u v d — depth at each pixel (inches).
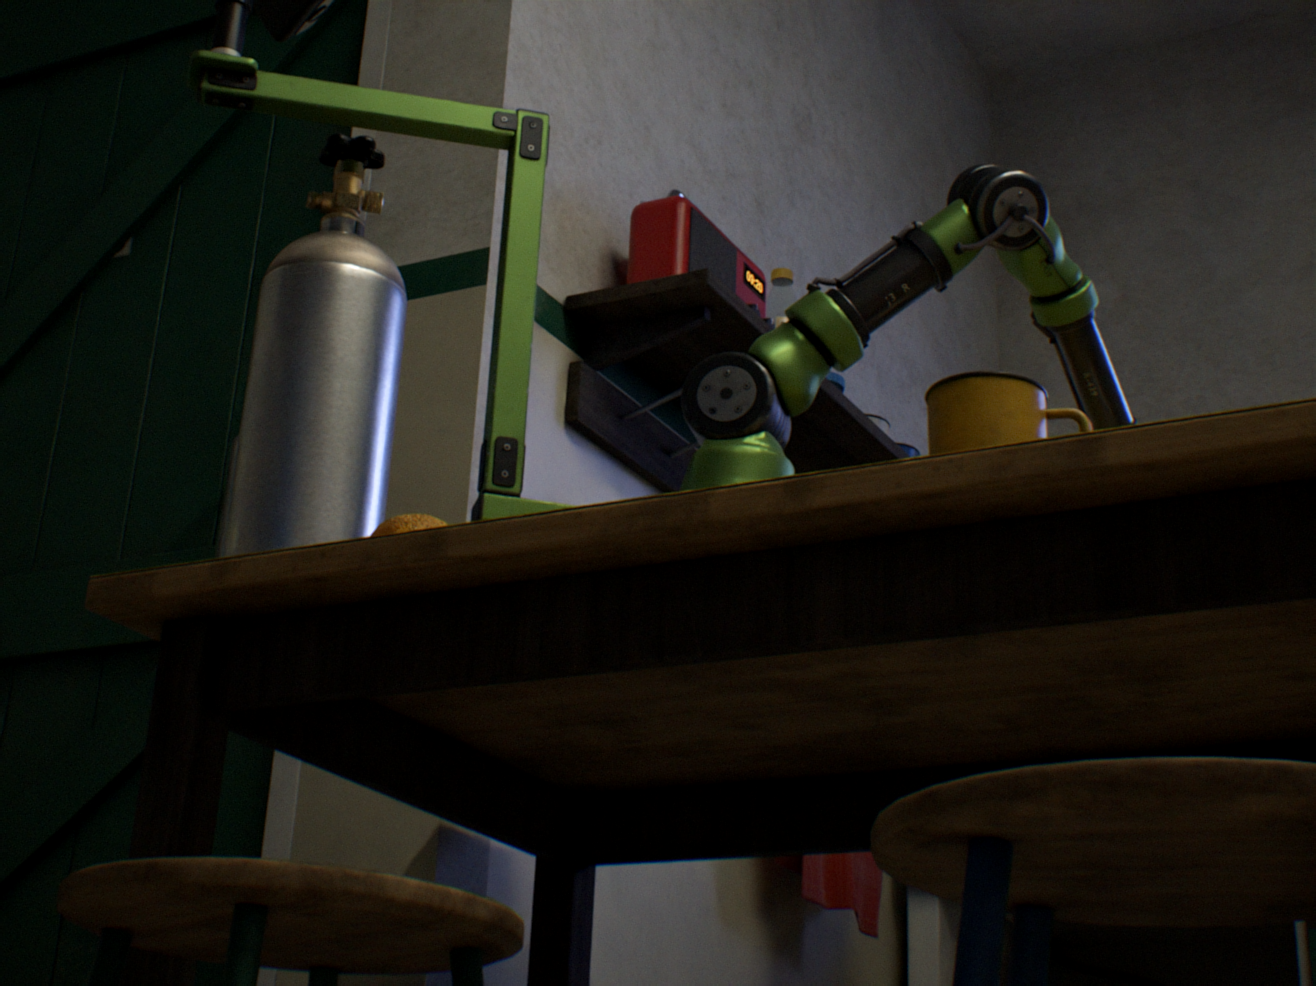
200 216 111.99
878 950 123.42
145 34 119.89
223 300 108.34
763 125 131.59
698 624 59.70
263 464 70.73
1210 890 42.55
